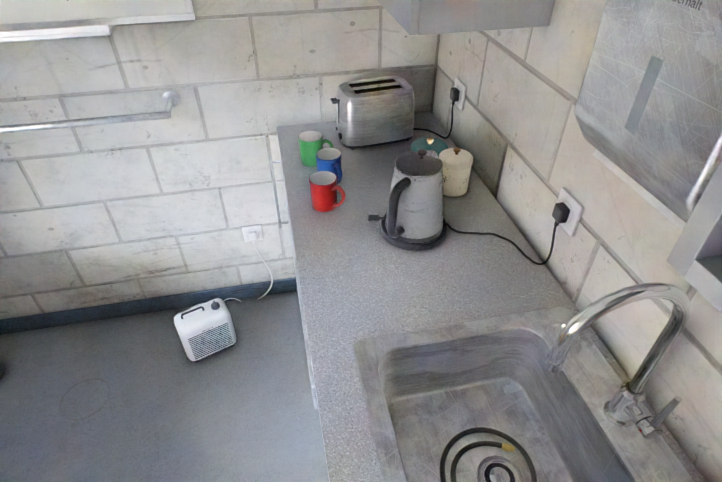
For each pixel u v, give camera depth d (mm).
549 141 1139
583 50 974
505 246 1264
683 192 623
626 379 946
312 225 1341
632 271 926
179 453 1763
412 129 1703
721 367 757
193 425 1848
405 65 1793
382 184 1502
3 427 1848
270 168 1851
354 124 1610
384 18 1669
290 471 1709
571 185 1076
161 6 1497
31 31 1409
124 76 1622
